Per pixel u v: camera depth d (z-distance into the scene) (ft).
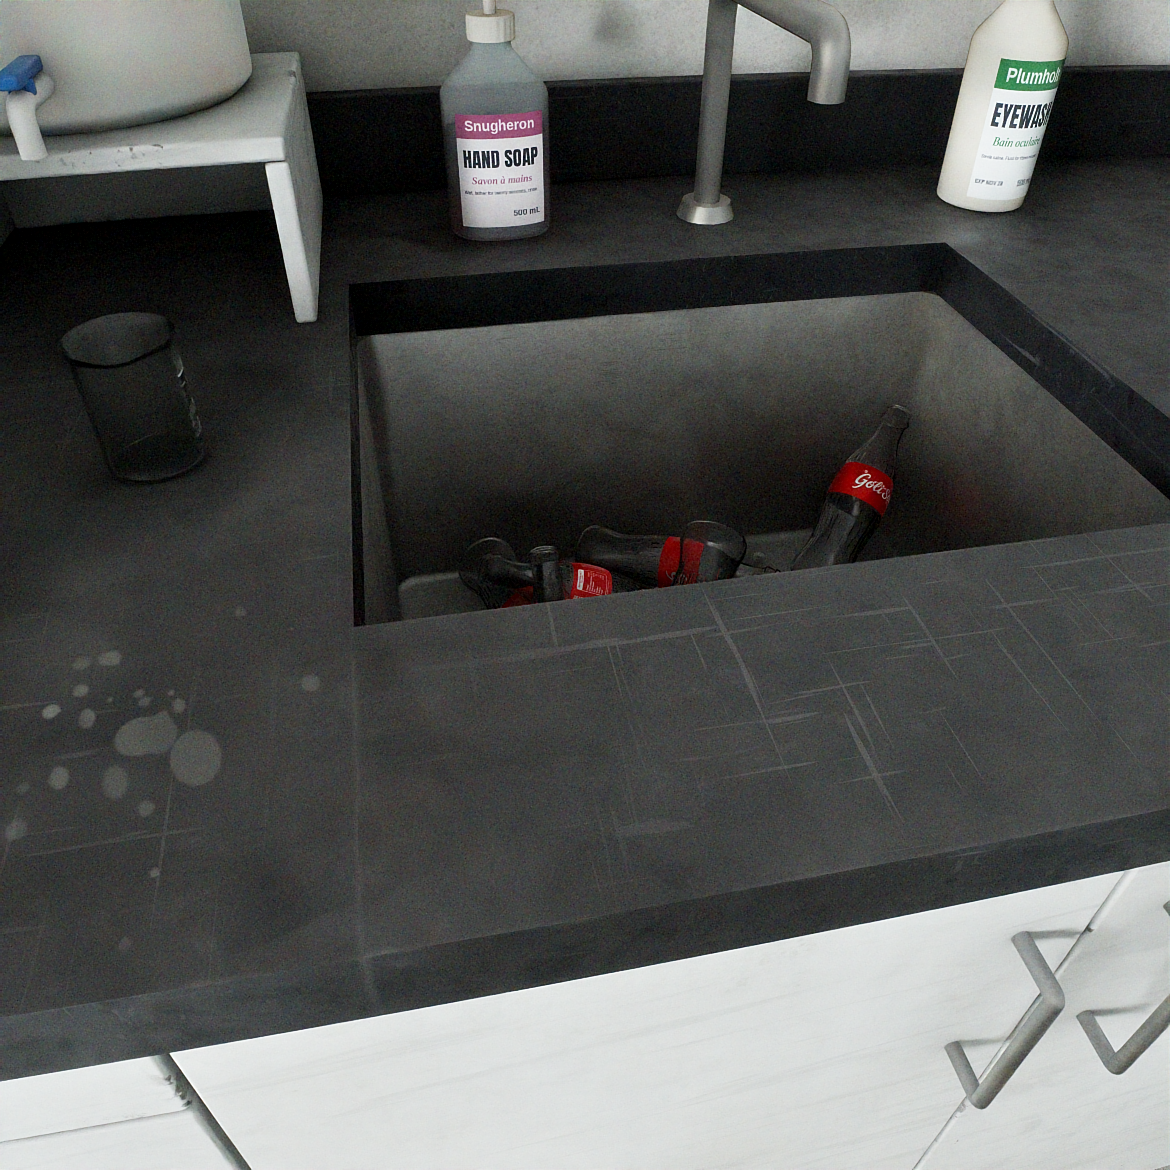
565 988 1.344
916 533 2.740
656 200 2.611
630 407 2.538
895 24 2.674
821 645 1.276
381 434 2.426
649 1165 1.943
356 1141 1.562
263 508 1.504
